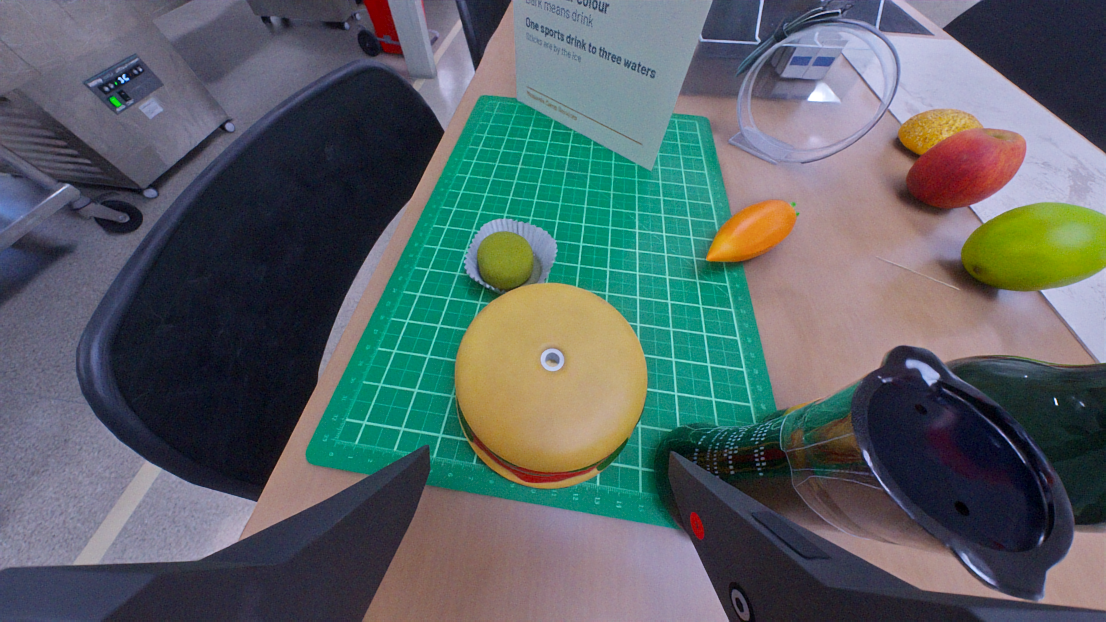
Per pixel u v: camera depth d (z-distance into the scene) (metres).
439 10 2.535
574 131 0.385
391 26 1.967
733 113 0.419
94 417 0.901
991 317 0.261
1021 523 0.072
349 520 0.075
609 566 0.173
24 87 0.998
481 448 0.173
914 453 0.080
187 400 0.212
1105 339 0.250
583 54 0.320
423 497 0.189
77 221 1.288
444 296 0.259
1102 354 0.243
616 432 0.143
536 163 0.352
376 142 0.396
